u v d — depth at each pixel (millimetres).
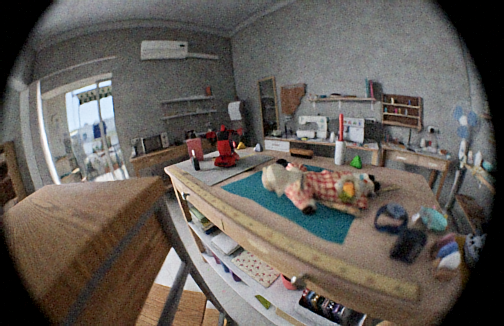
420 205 198
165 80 2012
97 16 653
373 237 191
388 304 77
